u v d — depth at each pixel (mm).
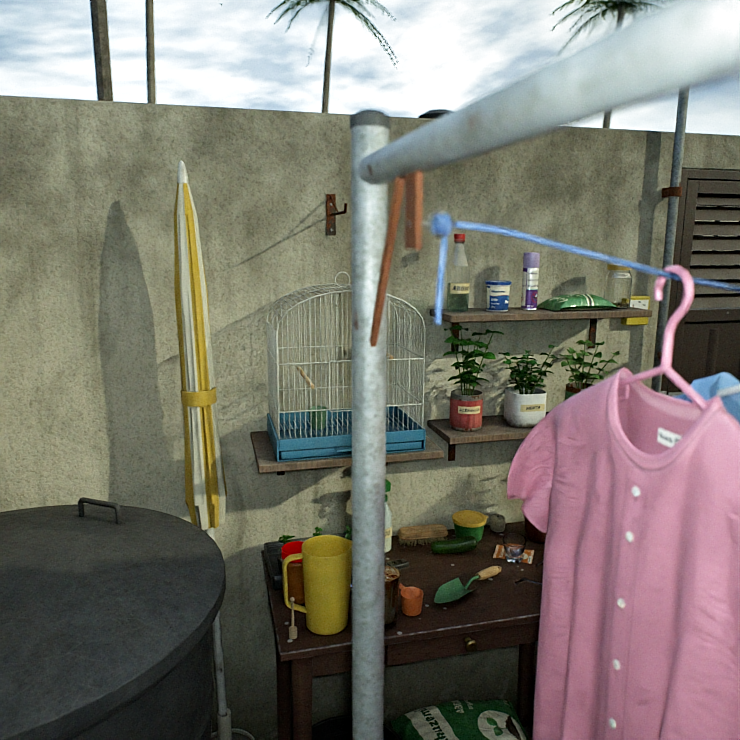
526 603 1785
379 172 624
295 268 1941
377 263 715
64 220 1759
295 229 1919
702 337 2382
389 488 2053
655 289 677
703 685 609
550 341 2206
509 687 2450
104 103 1729
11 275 1753
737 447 572
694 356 2390
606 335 2256
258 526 2071
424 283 2052
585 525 800
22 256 1751
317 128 1878
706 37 216
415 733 2165
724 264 2330
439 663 2349
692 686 616
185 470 1826
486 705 2238
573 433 816
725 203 2285
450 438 1949
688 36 222
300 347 1957
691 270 2320
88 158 1745
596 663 803
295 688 1631
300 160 1884
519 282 2134
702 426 606
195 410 1778
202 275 1731
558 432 845
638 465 690
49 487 1886
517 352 2182
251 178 1859
